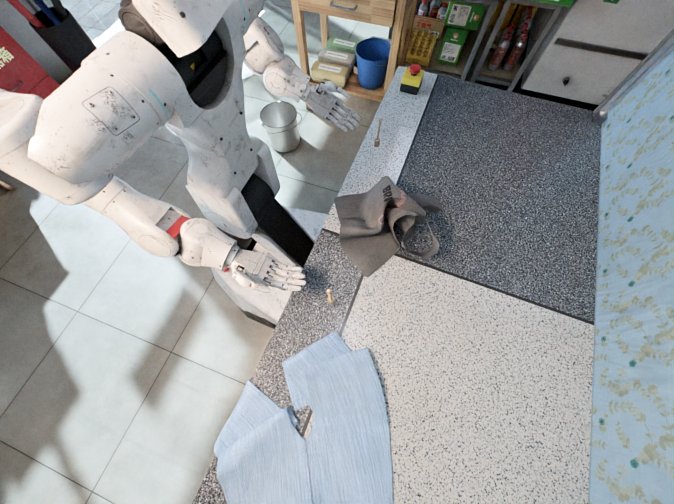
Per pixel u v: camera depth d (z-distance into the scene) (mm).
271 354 690
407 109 1017
